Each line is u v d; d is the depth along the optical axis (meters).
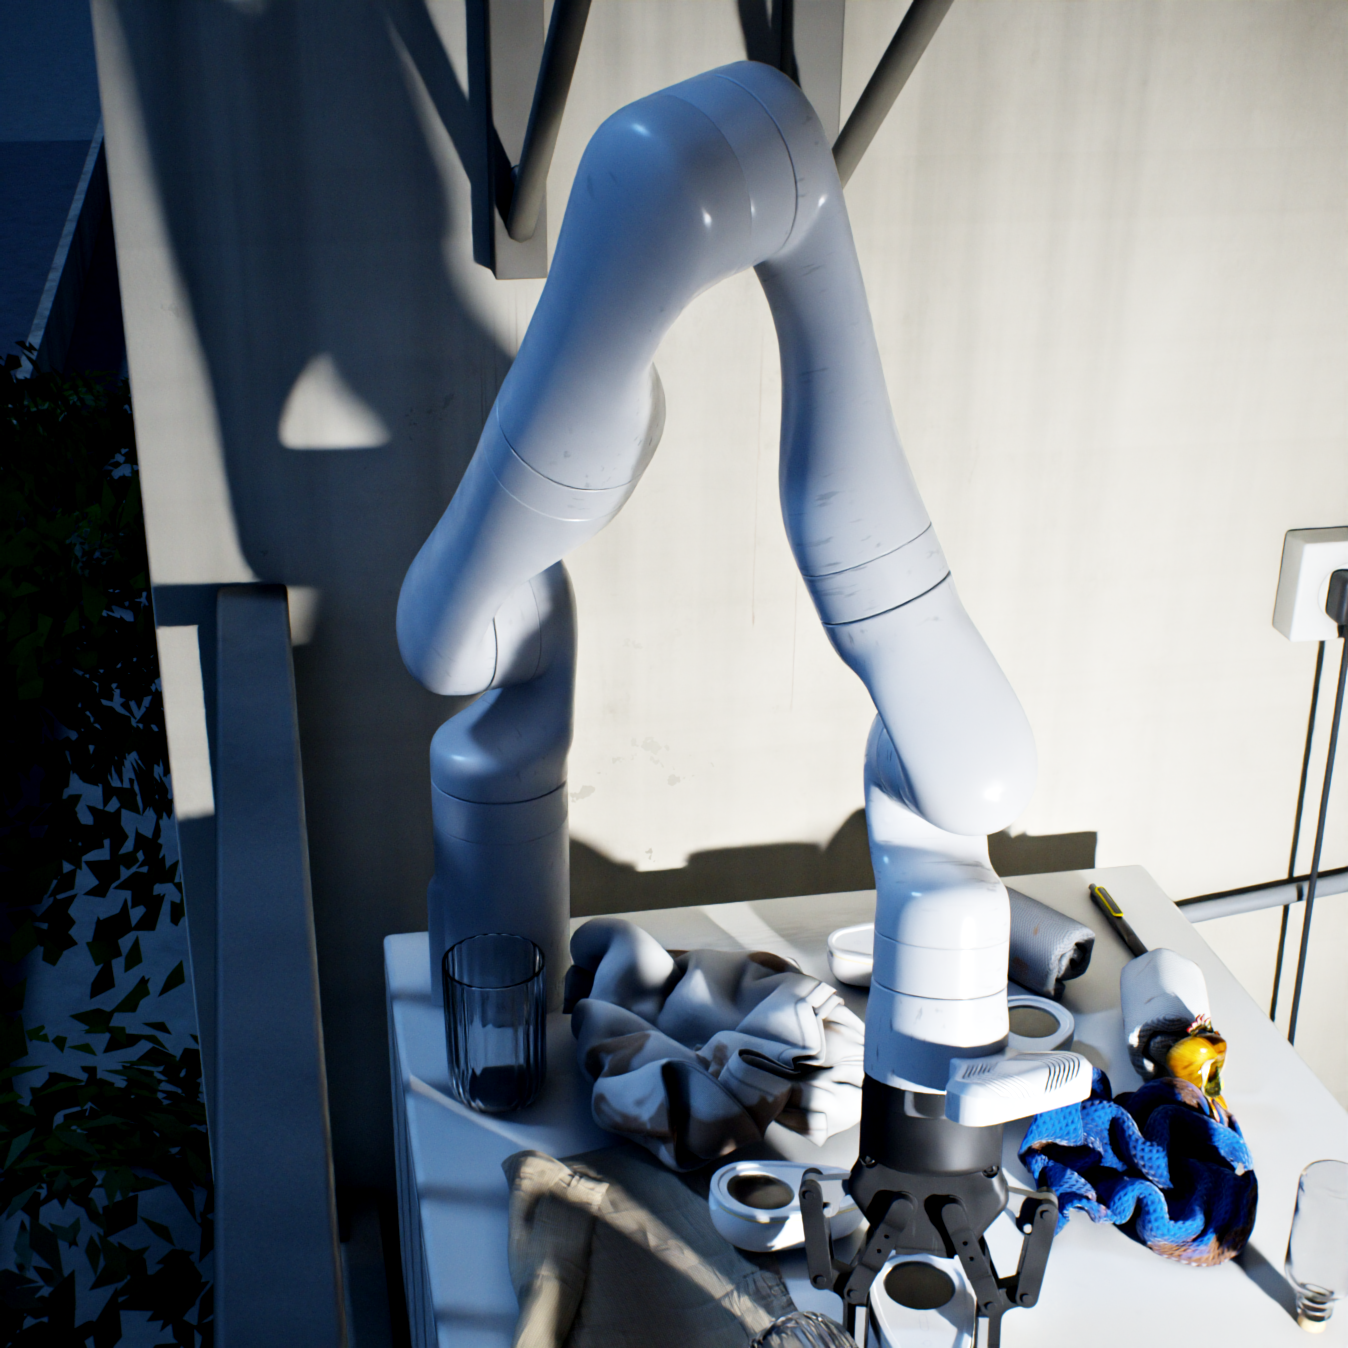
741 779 1.599
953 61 1.392
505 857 1.332
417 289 1.384
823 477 0.972
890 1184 1.064
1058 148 1.433
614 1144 1.269
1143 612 1.608
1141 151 1.446
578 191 0.951
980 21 1.384
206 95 1.304
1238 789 1.700
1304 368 1.545
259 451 1.409
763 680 1.565
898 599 0.980
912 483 0.988
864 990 1.432
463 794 1.316
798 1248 1.183
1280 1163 1.261
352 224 1.357
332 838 1.548
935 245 1.445
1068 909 1.537
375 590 1.470
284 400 1.398
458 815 1.325
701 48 1.354
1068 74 1.412
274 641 1.354
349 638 1.482
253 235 1.347
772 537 1.516
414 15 1.309
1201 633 1.627
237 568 1.442
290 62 1.305
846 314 0.971
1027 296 1.475
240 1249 0.805
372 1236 1.637
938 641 0.987
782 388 1.002
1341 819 1.735
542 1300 1.108
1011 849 1.679
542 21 1.297
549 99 1.158
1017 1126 1.291
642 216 0.917
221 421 1.395
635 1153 1.259
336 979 1.601
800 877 1.649
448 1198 1.219
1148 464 1.553
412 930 1.596
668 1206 1.214
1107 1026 1.395
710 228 0.910
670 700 1.556
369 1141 1.673
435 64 1.324
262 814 1.134
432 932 1.381
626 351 0.989
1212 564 1.602
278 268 1.359
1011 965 1.422
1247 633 1.636
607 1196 1.221
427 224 1.367
